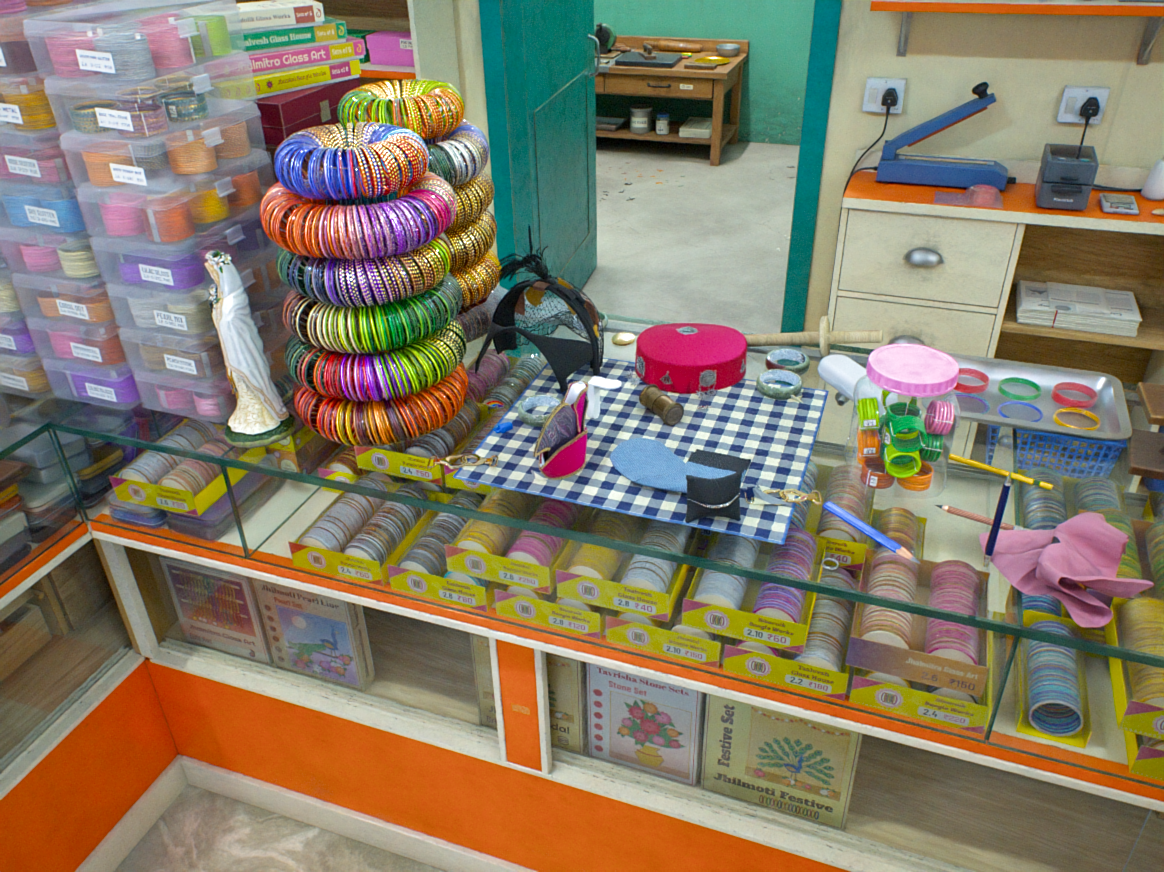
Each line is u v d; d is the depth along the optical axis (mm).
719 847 1576
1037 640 1091
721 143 5800
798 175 2811
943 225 2511
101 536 1659
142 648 1883
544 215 3601
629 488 1338
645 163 5909
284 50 1598
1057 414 1479
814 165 2781
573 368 1570
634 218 5074
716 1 5887
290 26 1584
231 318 1349
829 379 1549
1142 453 1357
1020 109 2537
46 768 1722
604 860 1710
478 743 1695
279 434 1463
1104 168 2526
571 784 1625
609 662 1374
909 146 2593
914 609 1128
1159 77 2397
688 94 5663
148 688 1934
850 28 2578
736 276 4384
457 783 1748
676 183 5560
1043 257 2694
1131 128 2473
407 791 1821
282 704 1817
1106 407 1485
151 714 1956
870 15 2545
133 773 1937
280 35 1581
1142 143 2481
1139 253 2605
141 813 1962
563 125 3698
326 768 1880
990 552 1167
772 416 1494
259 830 1987
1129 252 2612
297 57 1606
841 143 2735
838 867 1492
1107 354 2770
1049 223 2408
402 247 1300
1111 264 2643
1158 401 1477
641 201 5305
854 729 1274
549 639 1397
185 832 1988
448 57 2947
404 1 2962
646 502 1309
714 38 6000
